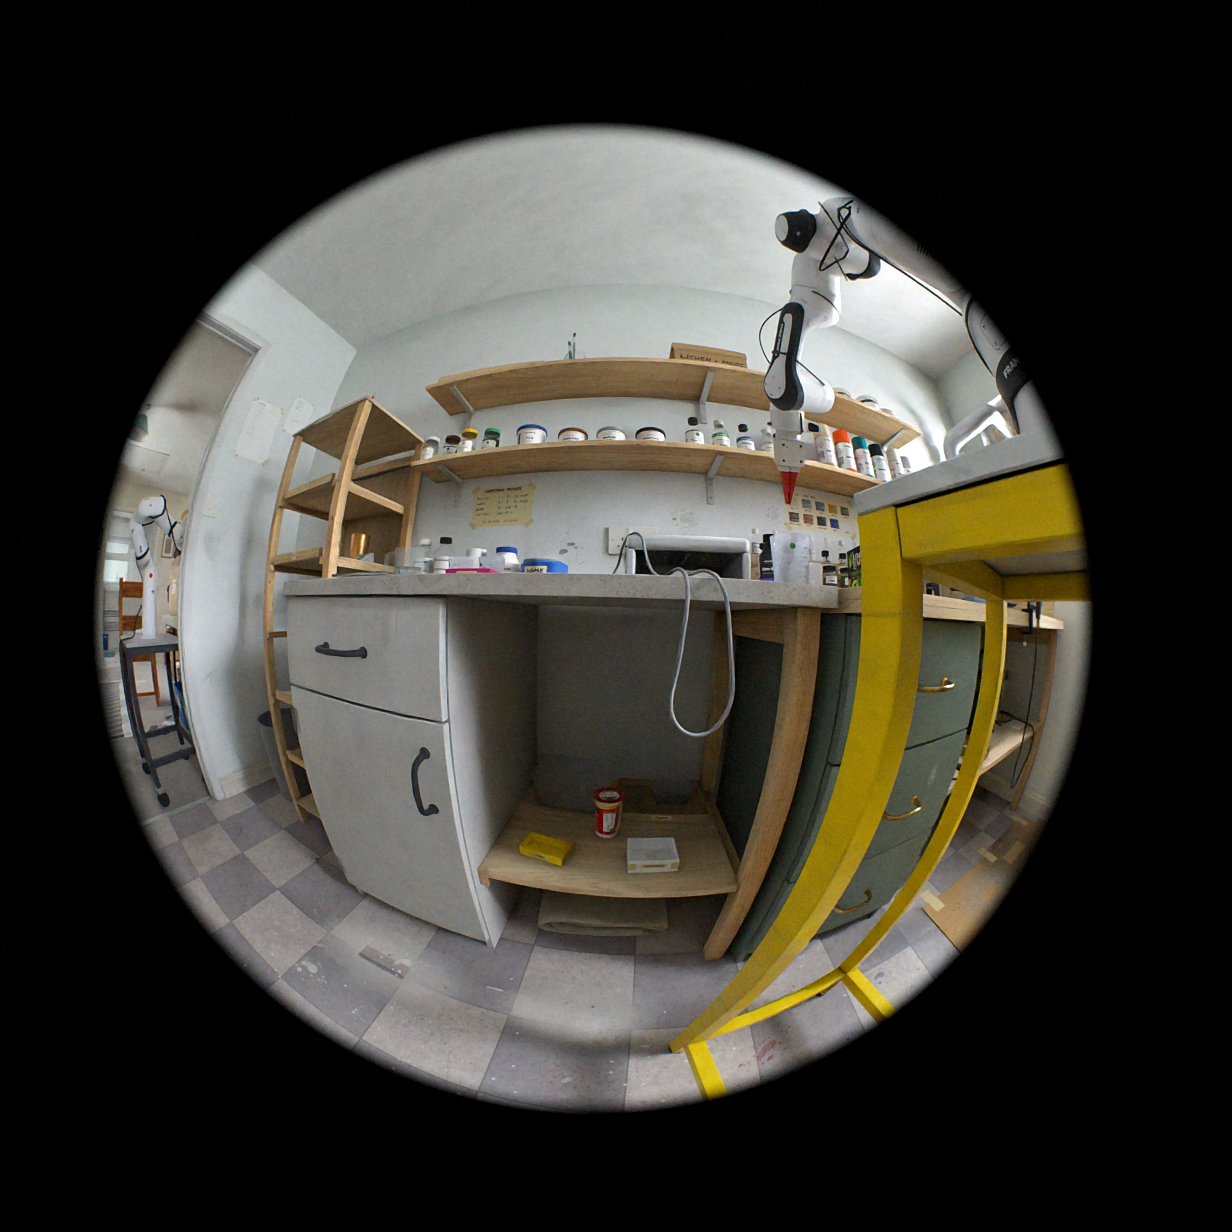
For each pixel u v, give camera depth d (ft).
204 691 1.871
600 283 3.113
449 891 1.490
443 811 1.467
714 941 1.413
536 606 3.098
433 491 3.384
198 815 1.054
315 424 2.193
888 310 1.638
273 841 1.698
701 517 3.080
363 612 1.500
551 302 3.217
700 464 2.844
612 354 3.144
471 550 2.917
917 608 0.426
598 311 3.149
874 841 1.149
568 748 3.246
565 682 3.240
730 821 2.452
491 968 1.316
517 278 2.905
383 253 1.549
